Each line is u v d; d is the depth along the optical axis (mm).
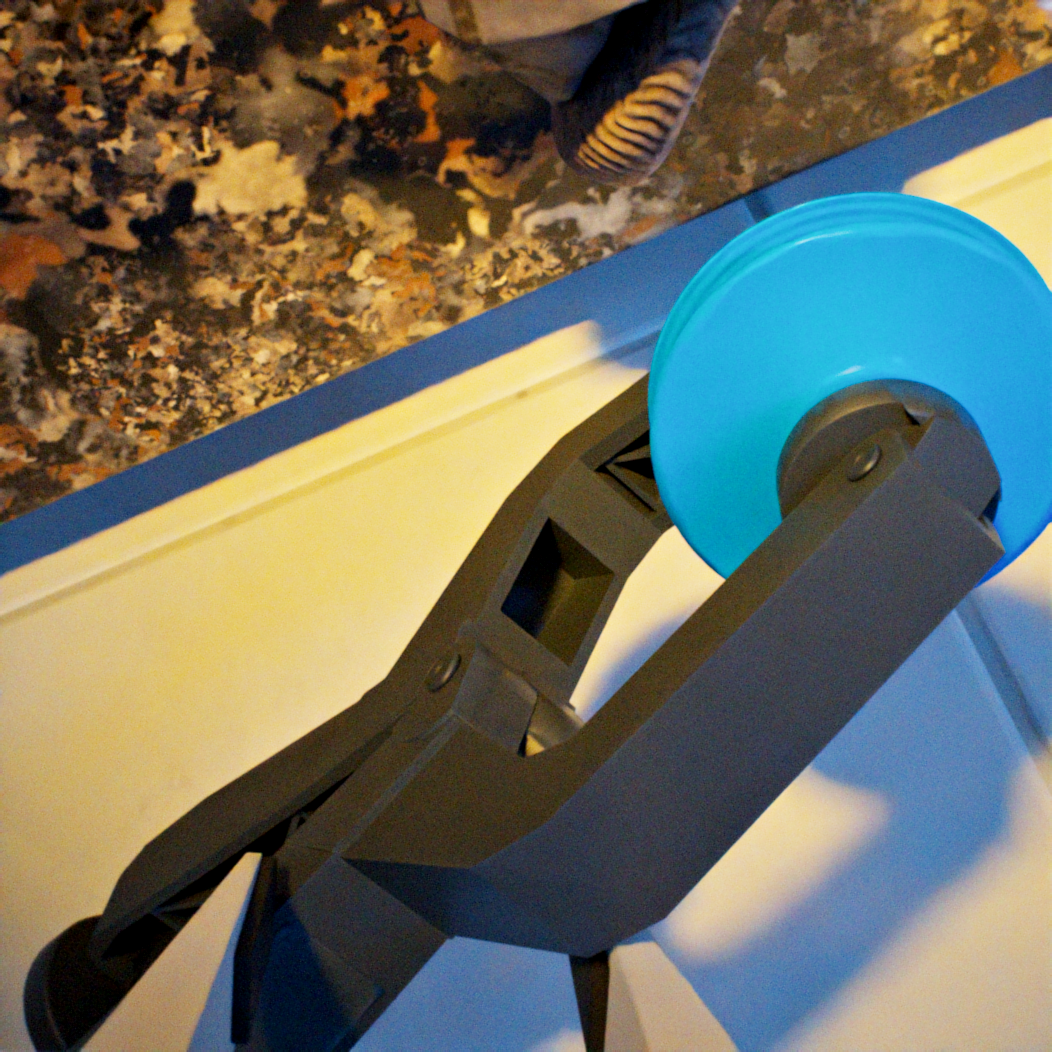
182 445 434
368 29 330
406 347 427
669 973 184
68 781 380
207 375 381
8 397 373
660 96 263
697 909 310
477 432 401
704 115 361
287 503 409
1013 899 291
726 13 255
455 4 251
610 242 379
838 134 372
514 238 373
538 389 405
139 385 379
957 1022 282
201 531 415
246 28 324
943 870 298
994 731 311
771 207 413
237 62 329
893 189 402
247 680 380
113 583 413
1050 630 319
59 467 390
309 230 360
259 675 379
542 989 311
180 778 370
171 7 318
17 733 394
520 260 377
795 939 300
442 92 343
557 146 298
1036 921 287
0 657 411
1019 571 329
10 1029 346
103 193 343
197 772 369
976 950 288
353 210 359
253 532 407
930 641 326
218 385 384
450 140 352
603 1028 195
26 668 406
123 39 321
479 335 421
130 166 340
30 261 350
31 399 375
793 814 315
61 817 375
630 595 357
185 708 381
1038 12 361
